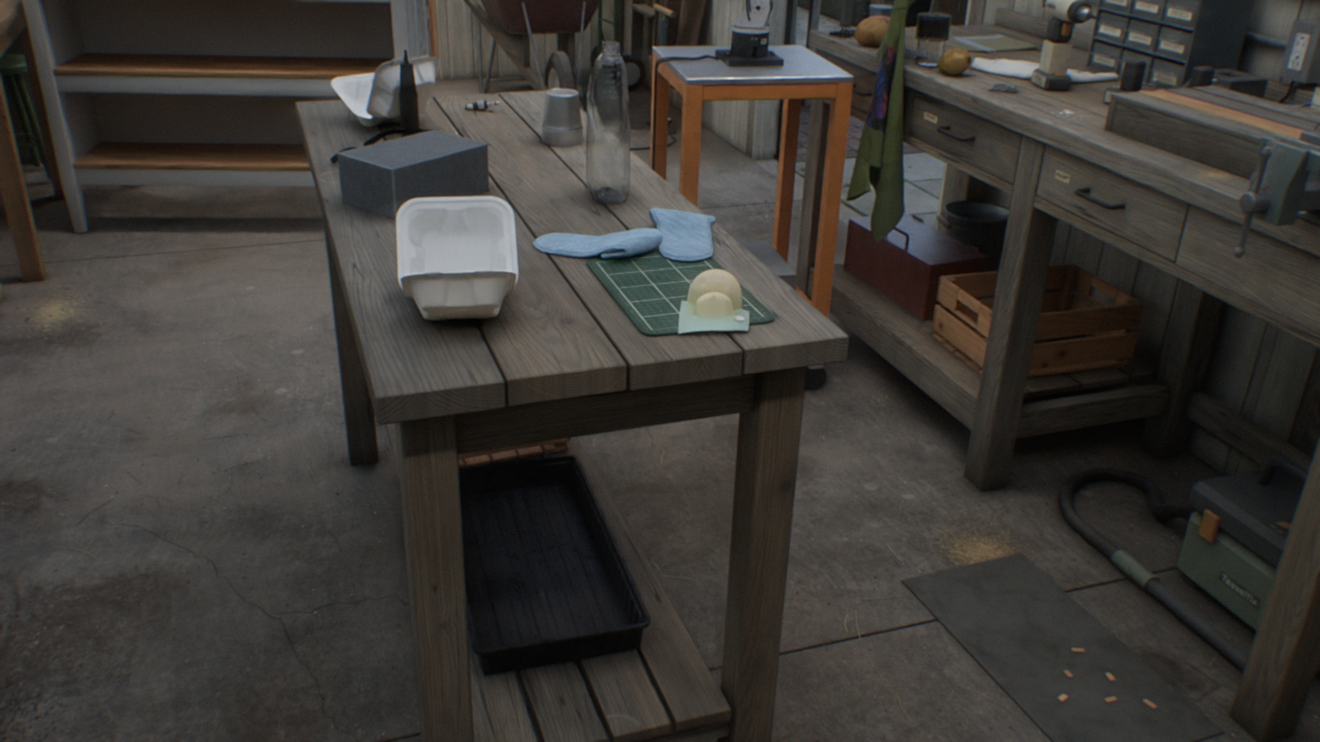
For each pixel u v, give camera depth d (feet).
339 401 9.761
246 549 7.803
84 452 8.887
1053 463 9.175
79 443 9.007
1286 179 5.403
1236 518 7.196
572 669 5.753
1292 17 8.000
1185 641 7.222
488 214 4.938
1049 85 8.266
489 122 7.532
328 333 10.998
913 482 8.847
